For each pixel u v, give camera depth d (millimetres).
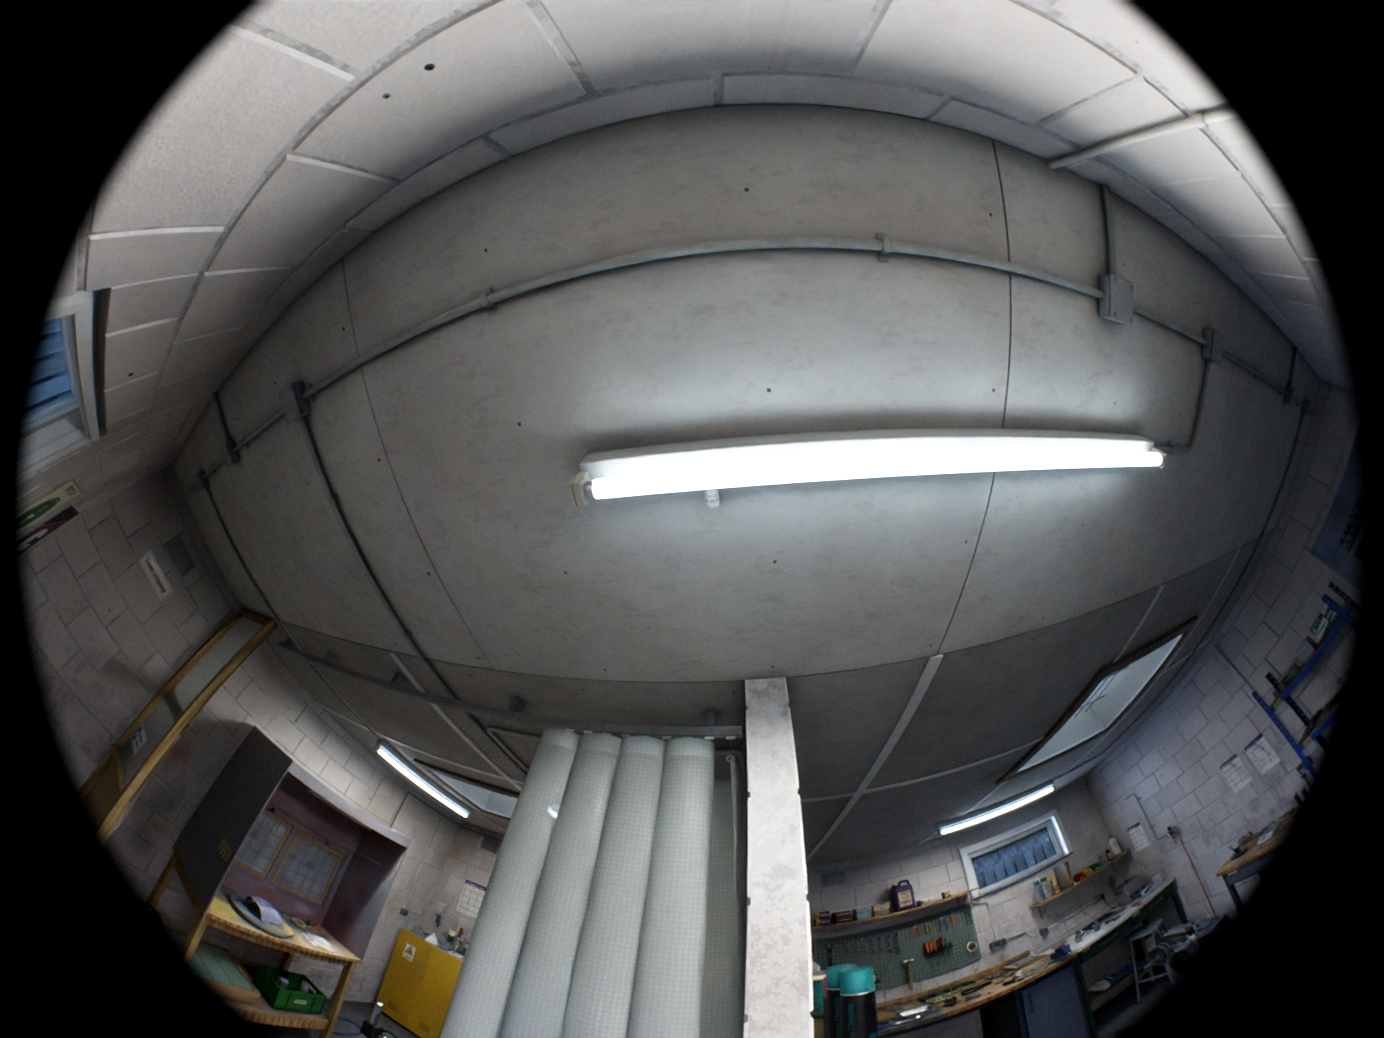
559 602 725
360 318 449
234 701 945
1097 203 228
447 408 537
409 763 1714
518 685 910
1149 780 1015
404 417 547
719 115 303
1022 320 386
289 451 599
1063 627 698
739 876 502
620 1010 208
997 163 264
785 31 144
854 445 477
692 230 397
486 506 626
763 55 187
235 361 450
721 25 141
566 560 669
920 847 2128
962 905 1431
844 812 1341
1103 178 183
